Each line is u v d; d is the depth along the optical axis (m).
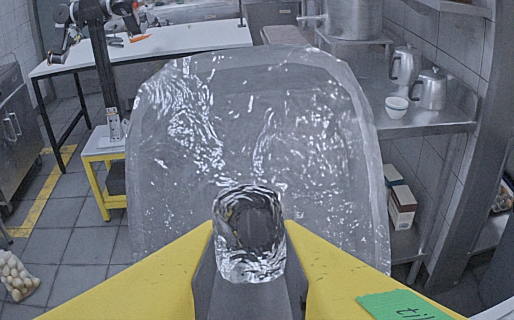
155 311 0.067
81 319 0.059
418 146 1.525
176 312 0.071
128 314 0.064
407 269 1.606
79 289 1.622
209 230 0.138
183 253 0.106
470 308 1.337
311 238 0.123
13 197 2.290
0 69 2.095
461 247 1.284
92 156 1.799
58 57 1.585
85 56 2.208
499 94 0.923
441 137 1.312
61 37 1.557
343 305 0.069
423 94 1.105
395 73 1.289
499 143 1.022
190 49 2.085
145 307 0.068
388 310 0.063
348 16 1.366
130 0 1.541
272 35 1.870
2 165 1.980
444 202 1.319
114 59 2.080
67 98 3.799
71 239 1.928
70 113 3.434
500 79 0.896
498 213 1.522
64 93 3.779
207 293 0.109
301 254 0.109
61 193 2.307
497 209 1.527
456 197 1.224
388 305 0.066
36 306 1.508
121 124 1.871
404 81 1.274
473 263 1.557
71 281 1.664
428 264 1.462
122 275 0.085
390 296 0.070
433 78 1.066
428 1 0.888
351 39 1.412
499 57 0.864
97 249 1.860
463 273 1.519
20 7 2.986
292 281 0.110
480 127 1.032
